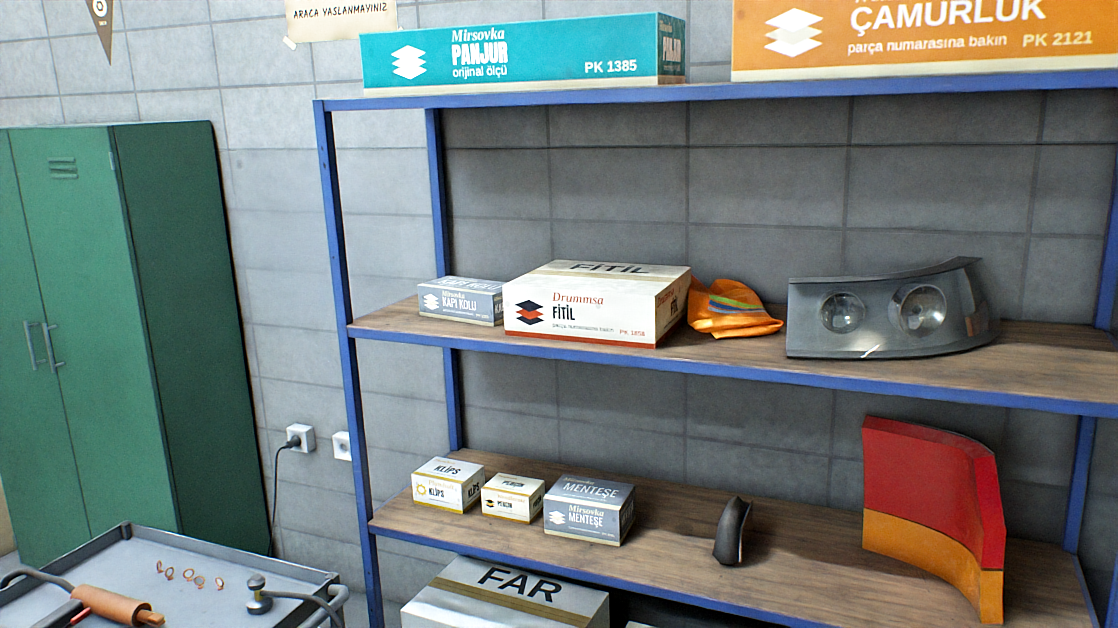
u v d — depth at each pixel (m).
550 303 1.787
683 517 2.100
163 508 2.653
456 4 2.217
